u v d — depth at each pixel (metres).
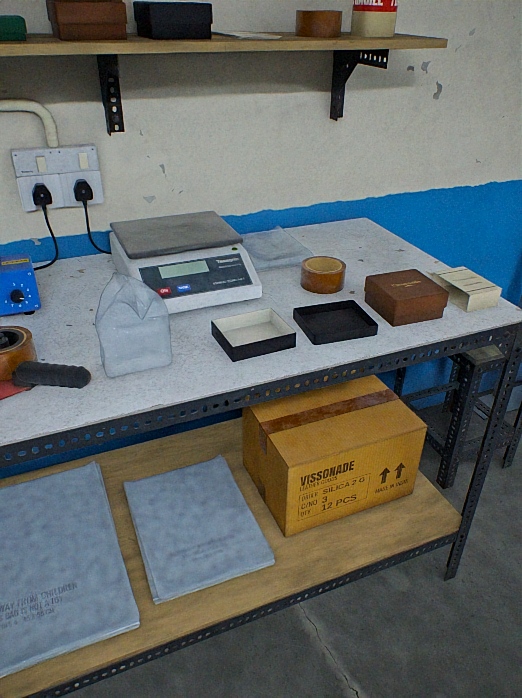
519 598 1.580
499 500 1.885
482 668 1.413
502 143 1.784
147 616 1.279
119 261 1.240
